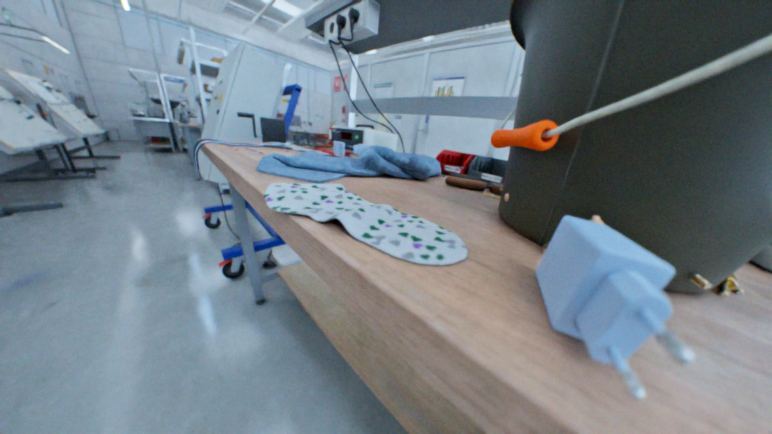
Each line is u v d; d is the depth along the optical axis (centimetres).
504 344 8.0
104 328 78.2
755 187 9.1
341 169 34.8
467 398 8.2
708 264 11.7
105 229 144.7
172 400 62.0
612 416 5.7
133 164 341.7
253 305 106.1
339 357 88.1
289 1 752.7
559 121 15.0
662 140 10.6
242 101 105.1
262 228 187.8
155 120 458.7
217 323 92.2
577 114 13.7
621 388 6.6
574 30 12.8
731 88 8.2
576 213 15.2
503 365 7.1
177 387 65.7
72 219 149.2
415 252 13.8
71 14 452.2
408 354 10.2
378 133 81.4
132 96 599.3
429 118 244.2
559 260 10.4
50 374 59.2
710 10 7.8
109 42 520.9
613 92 11.6
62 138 208.7
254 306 105.6
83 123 291.2
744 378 7.2
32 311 76.7
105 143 525.1
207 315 95.1
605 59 11.5
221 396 66.3
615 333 6.4
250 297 110.7
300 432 61.6
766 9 6.7
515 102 57.9
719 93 8.5
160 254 129.8
